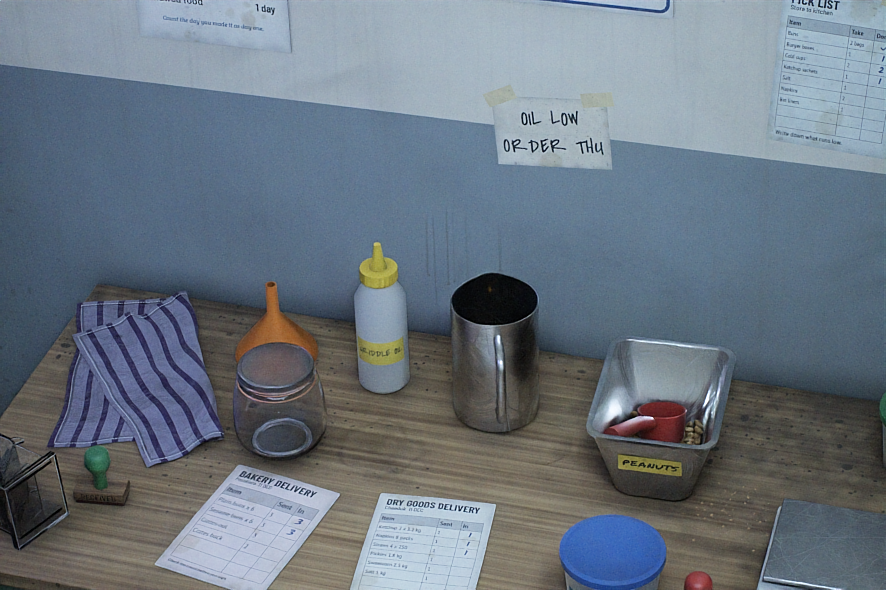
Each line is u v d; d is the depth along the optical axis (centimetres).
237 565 268.1
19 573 268.6
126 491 278.2
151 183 305.9
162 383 297.5
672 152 278.2
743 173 276.8
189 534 273.1
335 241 302.0
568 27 272.6
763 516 271.9
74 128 304.5
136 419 292.0
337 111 289.9
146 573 267.8
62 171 309.5
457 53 279.5
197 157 301.0
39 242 318.1
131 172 305.9
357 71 285.5
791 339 288.7
